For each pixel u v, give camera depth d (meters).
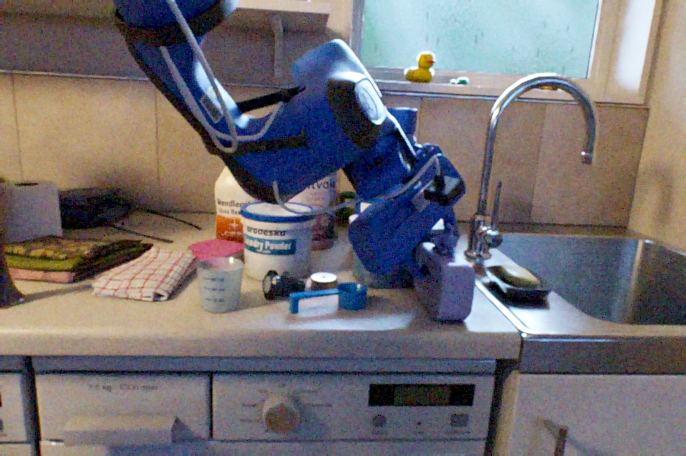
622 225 1.296
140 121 1.139
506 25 1.310
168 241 0.938
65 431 0.616
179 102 0.497
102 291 0.672
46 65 1.104
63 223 1.007
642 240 1.180
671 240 1.146
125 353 0.591
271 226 0.732
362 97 0.536
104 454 0.661
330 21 1.130
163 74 0.469
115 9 0.454
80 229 1.002
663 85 1.186
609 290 1.216
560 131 1.223
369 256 0.632
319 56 0.578
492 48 1.321
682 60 1.129
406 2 1.276
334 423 0.673
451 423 0.685
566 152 1.237
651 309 1.147
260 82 1.149
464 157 1.219
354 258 0.792
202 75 0.507
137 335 0.588
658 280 1.132
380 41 1.294
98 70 1.115
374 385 0.664
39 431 0.668
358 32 1.269
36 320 0.597
